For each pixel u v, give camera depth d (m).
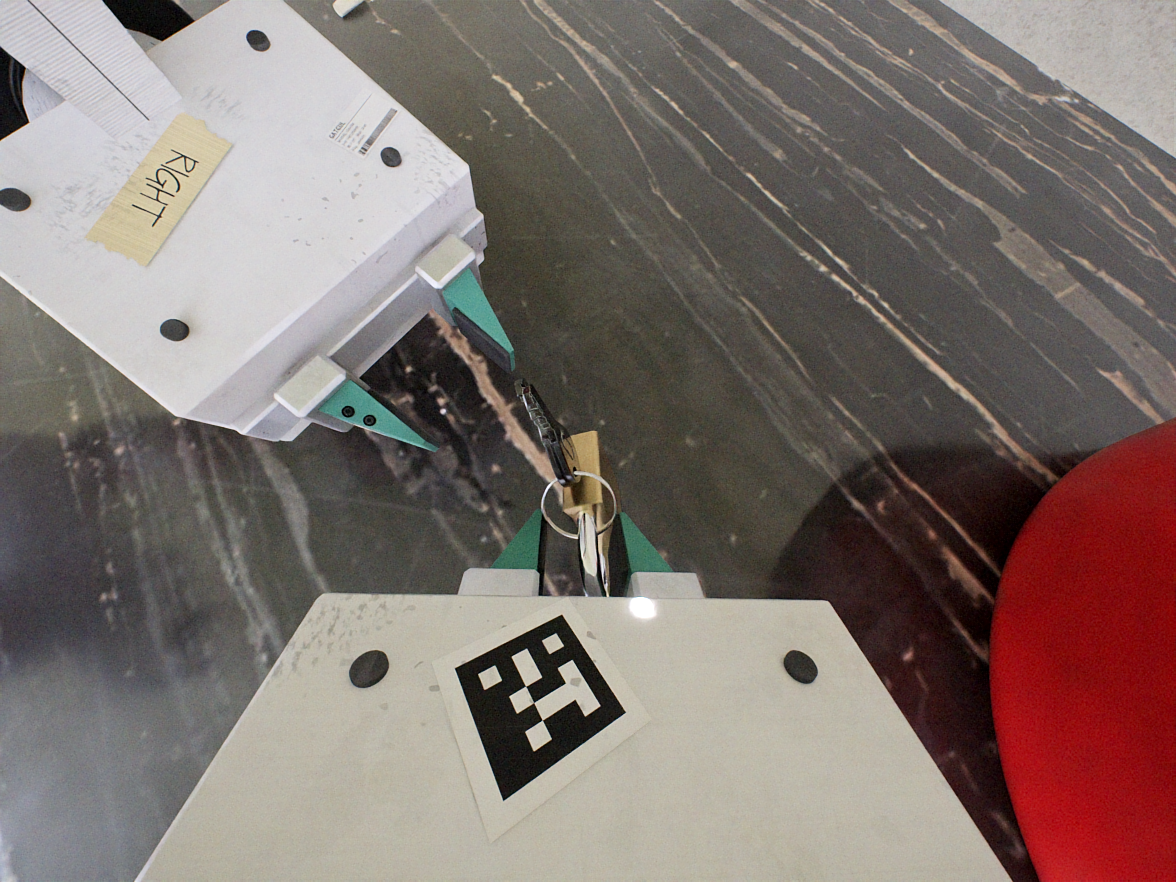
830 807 0.061
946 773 0.178
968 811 0.174
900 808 0.061
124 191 0.113
